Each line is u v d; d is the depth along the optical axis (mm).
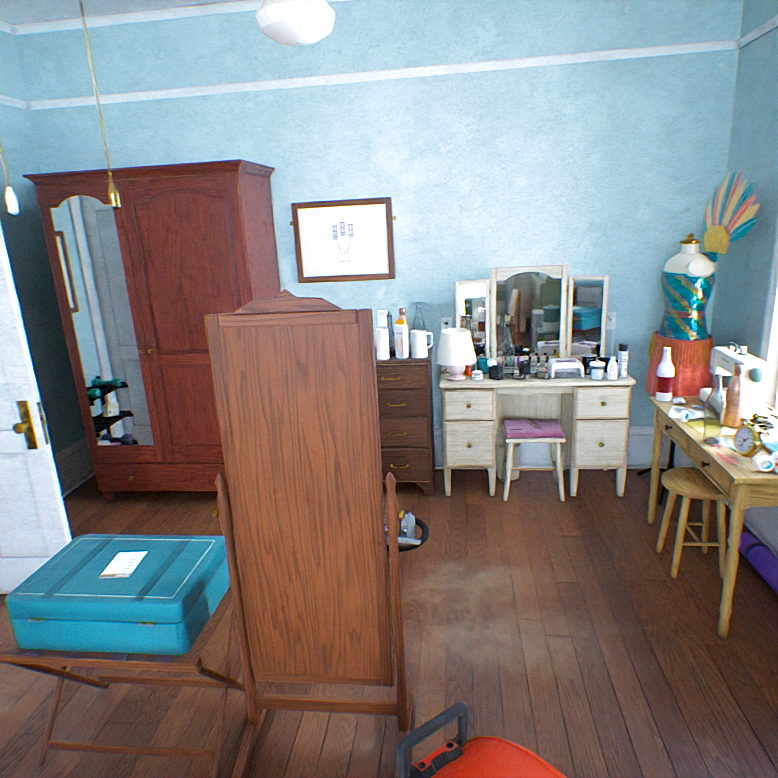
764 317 3079
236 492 1823
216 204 3318
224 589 2085
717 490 2729
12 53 3778
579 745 2001
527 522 3453
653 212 3637
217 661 2483
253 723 2069
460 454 3717
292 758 2012
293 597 1910
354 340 1645
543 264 3800
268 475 1796
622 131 3532
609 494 3734
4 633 2734
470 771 1137
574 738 2028
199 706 2253
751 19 3200
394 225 3841
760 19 3107
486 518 3525
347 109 3677
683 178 3564
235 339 1685
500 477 4029
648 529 3307
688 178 3561
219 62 3687
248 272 3420
